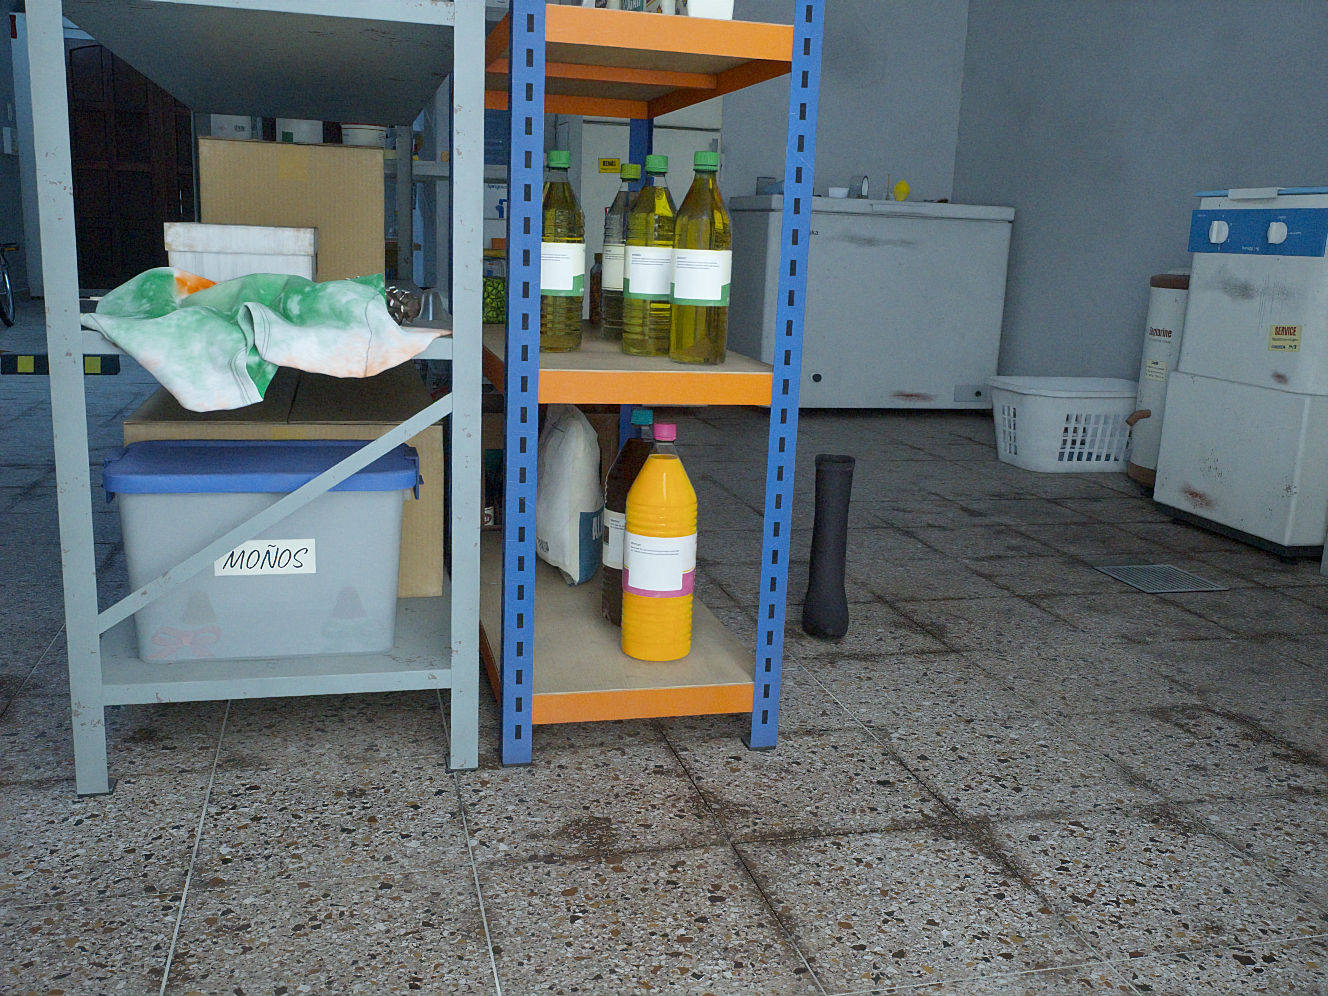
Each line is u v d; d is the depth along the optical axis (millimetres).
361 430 1787
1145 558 2878
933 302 4951
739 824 1487
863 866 1400
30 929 1208
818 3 1498
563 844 1421
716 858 1404
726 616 2301
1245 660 2177
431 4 1391
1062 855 1445
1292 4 3564
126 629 1665
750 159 5304
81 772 1478
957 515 3252
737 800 1551
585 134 4475
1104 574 2719
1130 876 1403
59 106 1319
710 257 1604
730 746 1714
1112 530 3154
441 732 1719
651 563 1712
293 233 1739
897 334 4943
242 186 2062
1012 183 5065
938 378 5030
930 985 1180
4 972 1139
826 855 1421
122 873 1318
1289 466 2811
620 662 1737
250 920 1240
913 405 5029
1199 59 3953
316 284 1498
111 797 1487
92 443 3736
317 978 1150
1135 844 1480
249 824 1436
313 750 1643
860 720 1828
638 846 1423
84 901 1261
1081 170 4592
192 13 1392
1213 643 2265
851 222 4792
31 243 9309
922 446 4345
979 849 1451
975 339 5033
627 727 1765
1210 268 3058
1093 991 1182
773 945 1236
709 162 1601
